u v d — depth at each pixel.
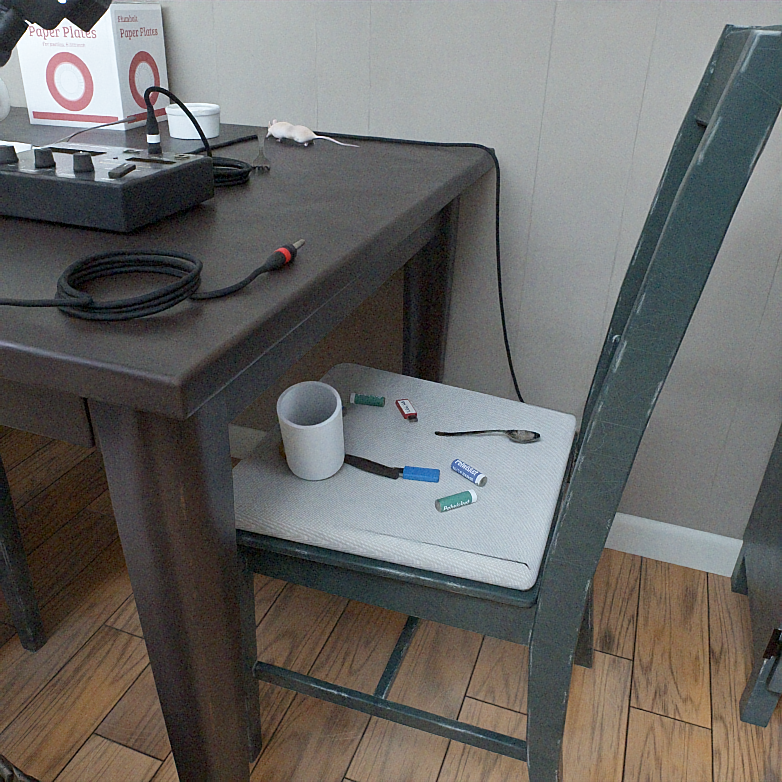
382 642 1.252
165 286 0.589
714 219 0.524
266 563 0.867
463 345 1.410
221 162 0.965
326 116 1.300
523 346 1.368
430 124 1.243
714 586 1.396
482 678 1.190
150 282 0.597
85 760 1.036
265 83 1.311
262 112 1.338
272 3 1.243
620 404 0.614
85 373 0.473
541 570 0.791
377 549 0.781
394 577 0.786
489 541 0.780
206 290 0.584
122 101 1.230
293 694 1.151
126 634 1.247
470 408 1.034
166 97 1.352
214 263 0.643
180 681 0.686
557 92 1.152
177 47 1.338
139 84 1.267
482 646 1.250
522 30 1.129
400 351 1.465
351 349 1.503
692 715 1.135
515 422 1.003
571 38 1.110
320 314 0.781
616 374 0.603
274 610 1.309
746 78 0.478
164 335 0.506
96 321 0.523
